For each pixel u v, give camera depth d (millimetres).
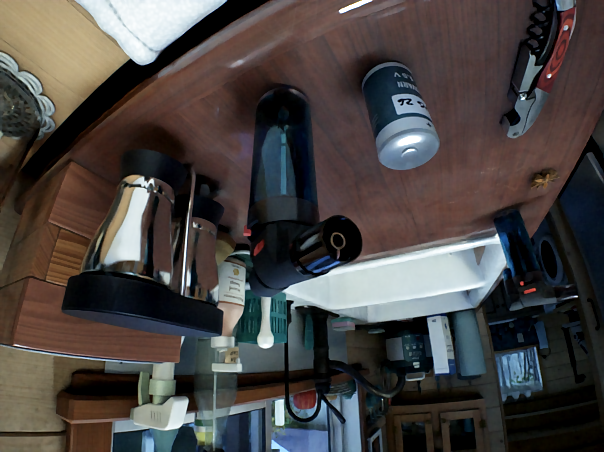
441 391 1800
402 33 140
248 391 551
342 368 780
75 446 268
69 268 201
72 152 217
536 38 124
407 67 158
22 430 233
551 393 2701
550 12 116
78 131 284
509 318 2953
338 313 919
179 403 295
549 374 2802
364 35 142
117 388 350
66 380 303
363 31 140
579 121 188
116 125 192
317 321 841
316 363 788
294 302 727
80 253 213
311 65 160
